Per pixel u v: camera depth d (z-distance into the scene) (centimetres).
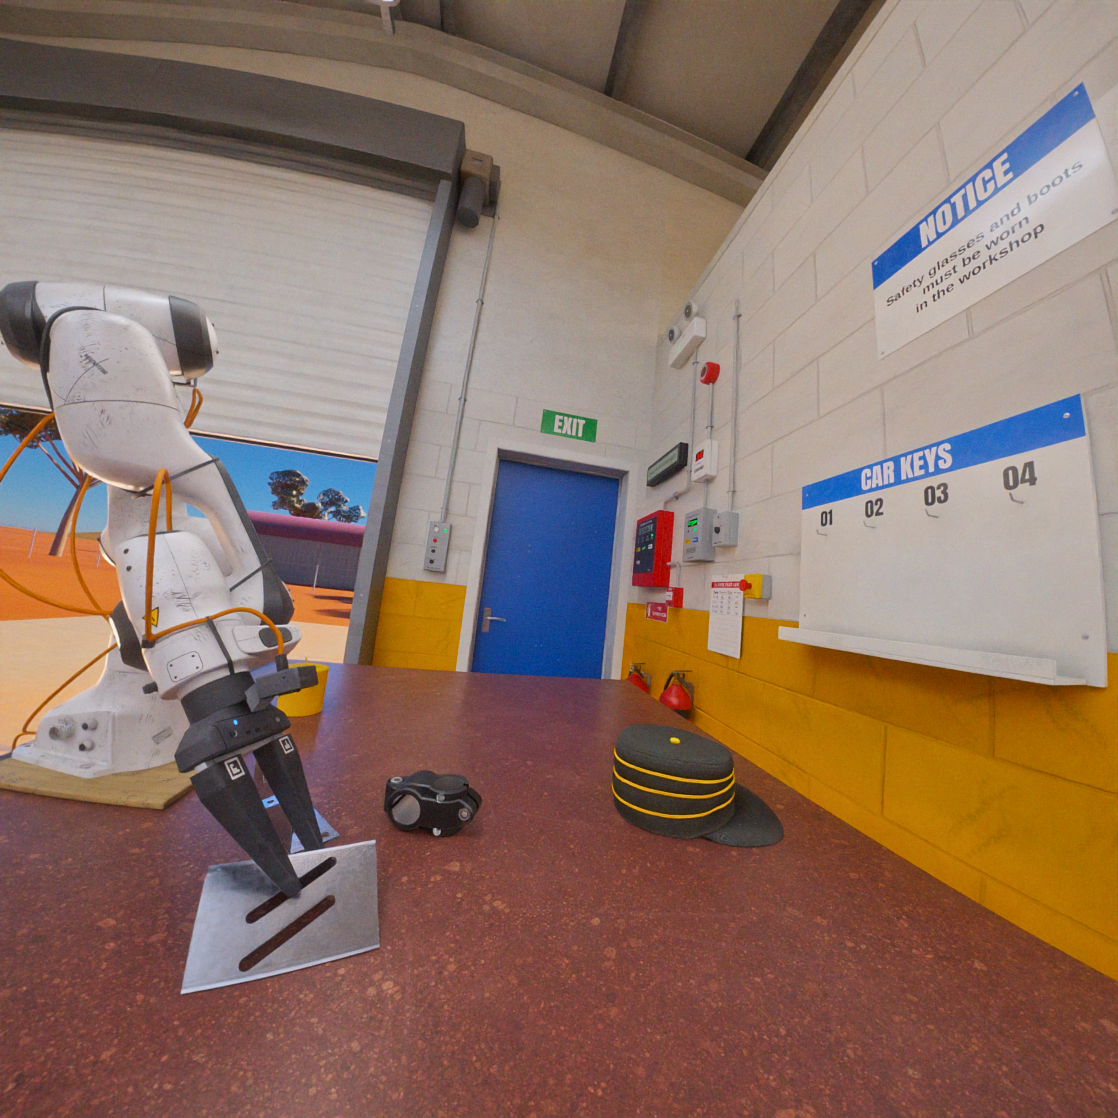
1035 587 56.3
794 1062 24.2
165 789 45.9
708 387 179.5
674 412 216.4
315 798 52.1
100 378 34.5
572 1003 28.3
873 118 97.4
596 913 38.2
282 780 37.9
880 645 72.7
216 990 24.2
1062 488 54.3
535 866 44.6
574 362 245.8
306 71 226.7
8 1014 17.6
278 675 36.6
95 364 34.2
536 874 43.2
